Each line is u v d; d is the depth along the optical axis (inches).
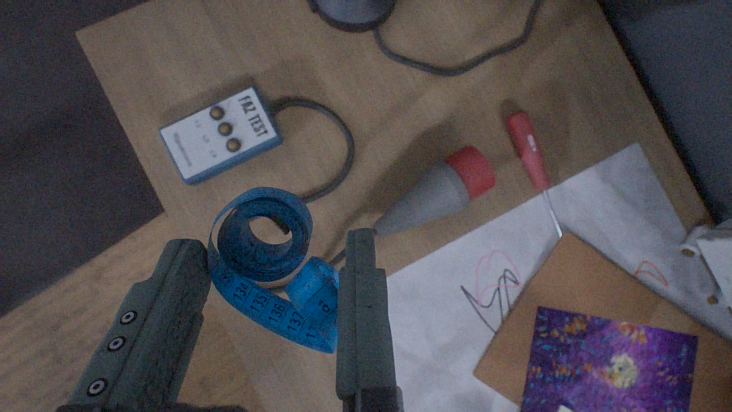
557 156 19.49
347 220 18.60
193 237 18.06
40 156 46.31
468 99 19.32
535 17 19.78
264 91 18.62
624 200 19.61
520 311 18.79
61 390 21.79
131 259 22.39
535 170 18.56
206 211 18.16
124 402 4.28
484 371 18.52
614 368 18.94
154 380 4.94
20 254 45.62
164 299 5.33
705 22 16.74
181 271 5.83
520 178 19.30
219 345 22.50
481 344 18.74
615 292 19.16
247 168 18.39
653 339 19.17
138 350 4.73
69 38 47.22
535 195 19.31
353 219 18.62
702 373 19.28
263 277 6.99
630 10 19.57
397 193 18.83
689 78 18.47
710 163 19.48
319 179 18.60
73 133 46.71
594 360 18.90
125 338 4.81
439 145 19.10
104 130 46.97
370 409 3.99
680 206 19.82
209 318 22.54
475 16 19.55
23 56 46.74
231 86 18.53
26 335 21.80
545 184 18.59
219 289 6.92
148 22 18.40
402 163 18.92
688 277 19.65
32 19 47.03
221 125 16.97
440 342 18.61
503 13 19.67
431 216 17.12
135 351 4.72
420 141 19.04
